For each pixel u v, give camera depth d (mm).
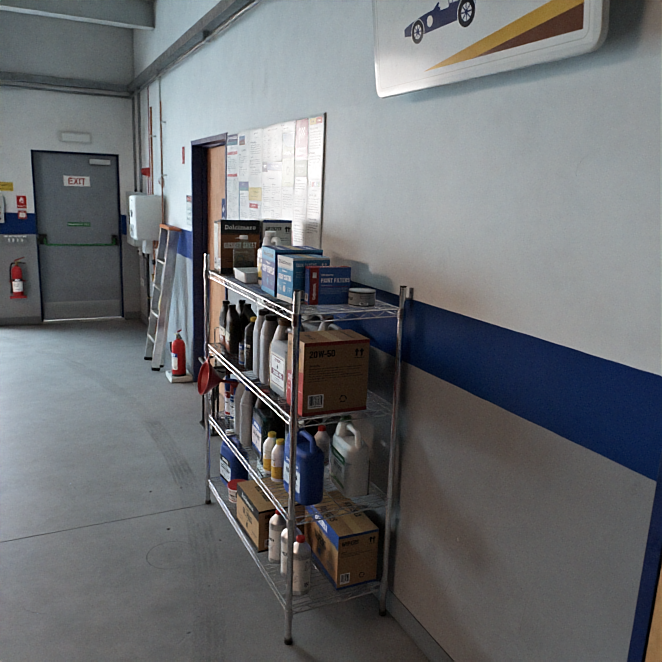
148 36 6505
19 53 6882
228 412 3284
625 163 1456
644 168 1413
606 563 1577
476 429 2014
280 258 2361
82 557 2897
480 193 1926
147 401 5013
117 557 2907
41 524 3161
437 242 2143
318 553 2647
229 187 4236
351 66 2615
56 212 7516
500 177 1841
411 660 2336
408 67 2049
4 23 6763
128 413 4735
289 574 2326
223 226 2974
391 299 2440
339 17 2684
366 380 2315
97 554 2924
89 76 7229
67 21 7016
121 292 8000
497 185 1854
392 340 2452
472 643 2104
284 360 2381
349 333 2356
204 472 3807
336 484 2529
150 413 4753
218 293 5103
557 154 1639
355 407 2321
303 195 3121
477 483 2027
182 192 5545
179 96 5424
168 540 3063
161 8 5858
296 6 3082
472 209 1965
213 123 4526
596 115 1521
